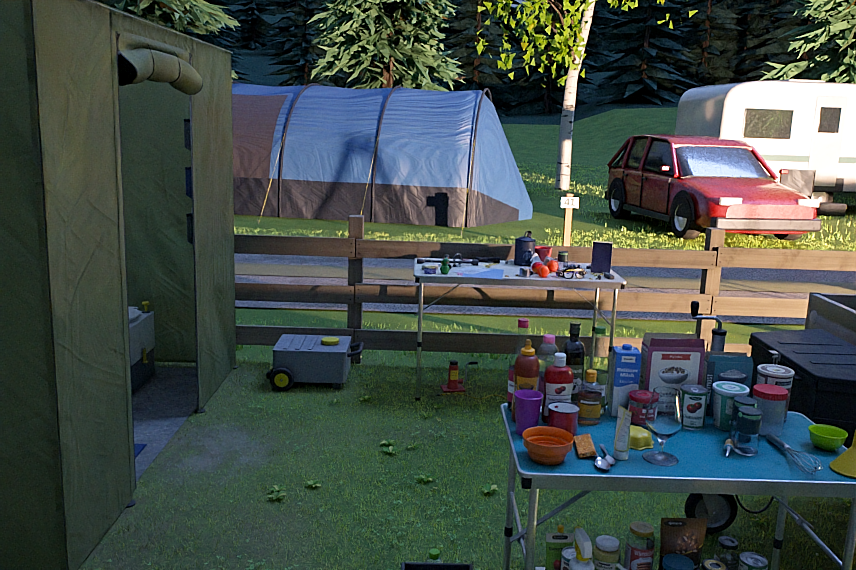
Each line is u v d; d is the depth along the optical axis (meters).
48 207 2.345
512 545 2.915
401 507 3.173
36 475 2.495
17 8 2.209
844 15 20.041
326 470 3.484
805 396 2.545
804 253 4.881
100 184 2.757
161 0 15.275
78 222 2.611
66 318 2.509
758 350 2.880
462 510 3.166
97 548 2.799
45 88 2.308
